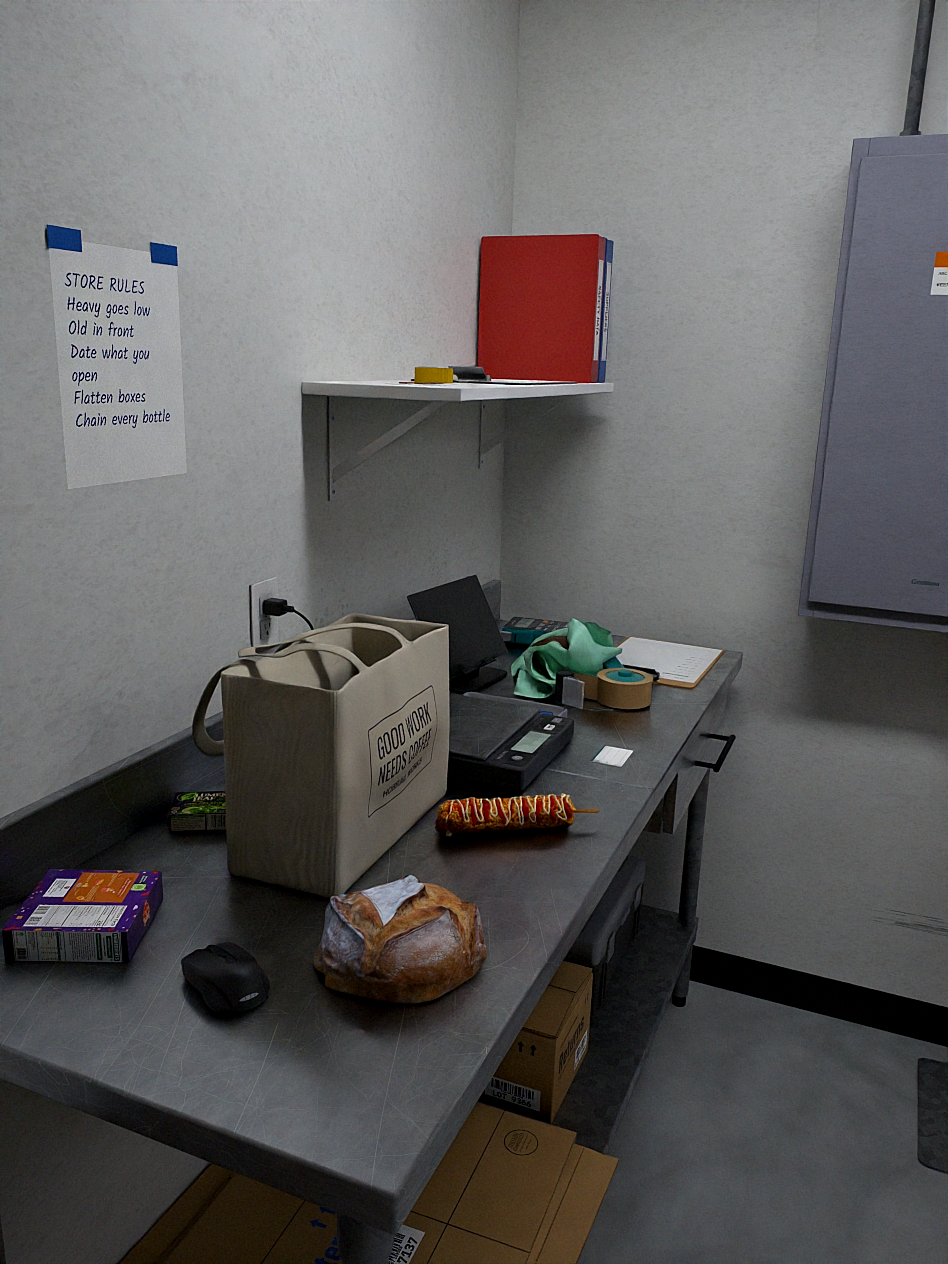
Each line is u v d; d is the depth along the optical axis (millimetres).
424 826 1384
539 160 2256
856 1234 1837
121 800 1307
